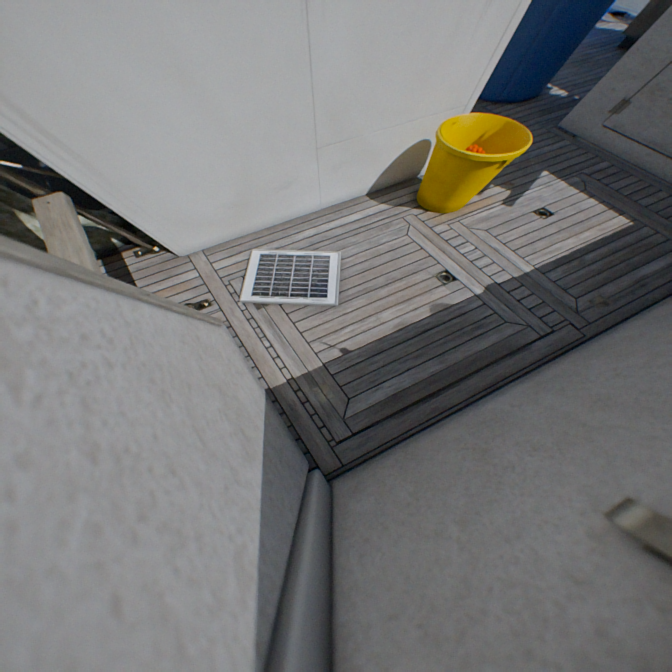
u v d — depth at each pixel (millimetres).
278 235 805
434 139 764
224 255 772
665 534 180
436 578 235
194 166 520
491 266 747
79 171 440
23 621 105
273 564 251
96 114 379
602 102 906
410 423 566
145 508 179
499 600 197
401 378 609
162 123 425
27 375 168
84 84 344
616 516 202
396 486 403
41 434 154
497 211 841
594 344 608
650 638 147
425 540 280
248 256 770
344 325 670
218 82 406
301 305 696
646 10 1202
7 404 149
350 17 400
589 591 178
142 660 128
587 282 720
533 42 898
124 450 193
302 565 275
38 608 111
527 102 1122
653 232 798
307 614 228
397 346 644
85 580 129
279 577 247
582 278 726
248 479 308
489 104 1118
